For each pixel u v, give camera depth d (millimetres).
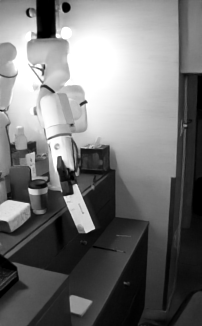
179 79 1403
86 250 1271
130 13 1365
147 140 1483
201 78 3120
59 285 649
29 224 951
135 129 1490
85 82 1519
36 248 892
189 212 2836
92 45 1463
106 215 1486
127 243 1351
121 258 1231
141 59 1401
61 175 860
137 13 1355
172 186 1492
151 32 1356
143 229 1481
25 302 590
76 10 1446
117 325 1151
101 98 1511
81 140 1600
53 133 903
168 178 1491
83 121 1241
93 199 1307
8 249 799
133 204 1585
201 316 1031
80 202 895
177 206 1683
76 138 1607
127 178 1563
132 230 1474
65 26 1484
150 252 1616
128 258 1230
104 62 1463
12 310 564
